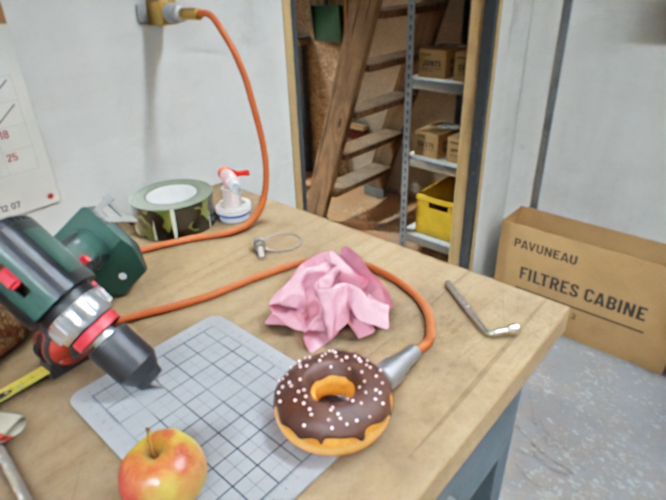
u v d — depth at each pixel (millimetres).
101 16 722
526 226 1872
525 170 1994
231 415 457
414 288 618
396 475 402
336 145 2477
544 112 1861
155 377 476
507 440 606
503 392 479
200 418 455
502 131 1878
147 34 780
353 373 445
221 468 409
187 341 550
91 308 456
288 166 1097
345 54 2233
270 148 1042
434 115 2799
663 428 1543
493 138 1837
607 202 1834
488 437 534
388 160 2991
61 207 762
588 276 1783
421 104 2827
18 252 432
